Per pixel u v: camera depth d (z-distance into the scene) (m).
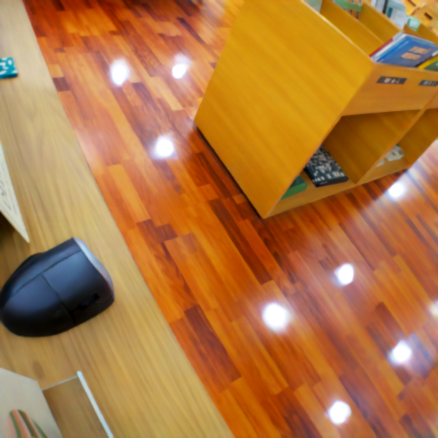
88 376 0.312
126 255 0.403
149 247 1.294
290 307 1.359
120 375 0.324
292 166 1.330
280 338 1.265
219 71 1.512
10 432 0.172
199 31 2.439
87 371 0.315
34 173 0.418
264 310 1.311
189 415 0.324
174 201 1.458
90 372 0.315
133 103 1.721
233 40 1.397
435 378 1.393
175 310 1.189
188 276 1.283
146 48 2.065
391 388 1.291
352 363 1.303
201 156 1.669
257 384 1.132
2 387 0.197
